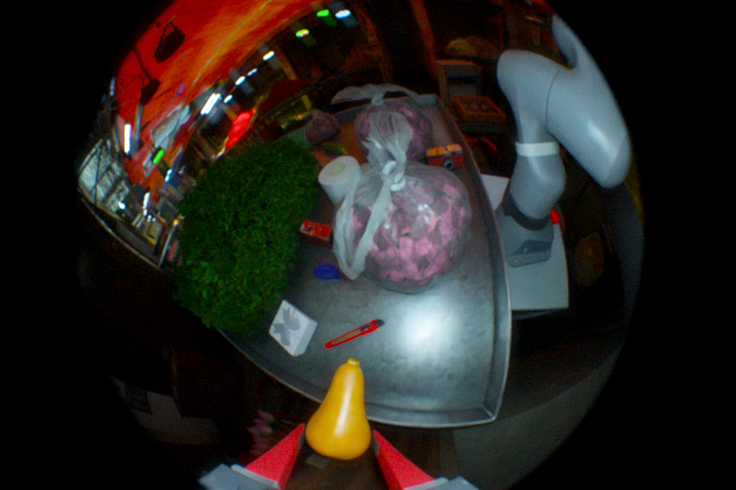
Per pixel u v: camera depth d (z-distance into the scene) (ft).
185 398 1.287
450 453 0.285
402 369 0.778
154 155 2.960
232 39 2.966
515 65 0.257
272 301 1.182
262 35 5.071
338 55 11.995
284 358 1.020
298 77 10.313
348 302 1.125
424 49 7.380
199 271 0.862
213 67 4.201
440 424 0.396
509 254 0.925
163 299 2.495
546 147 0.383
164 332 2.145
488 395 0.448
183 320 3.074
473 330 0.740
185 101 4.728
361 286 1.156
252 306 1.067
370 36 6.837
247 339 1.202
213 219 1.119
